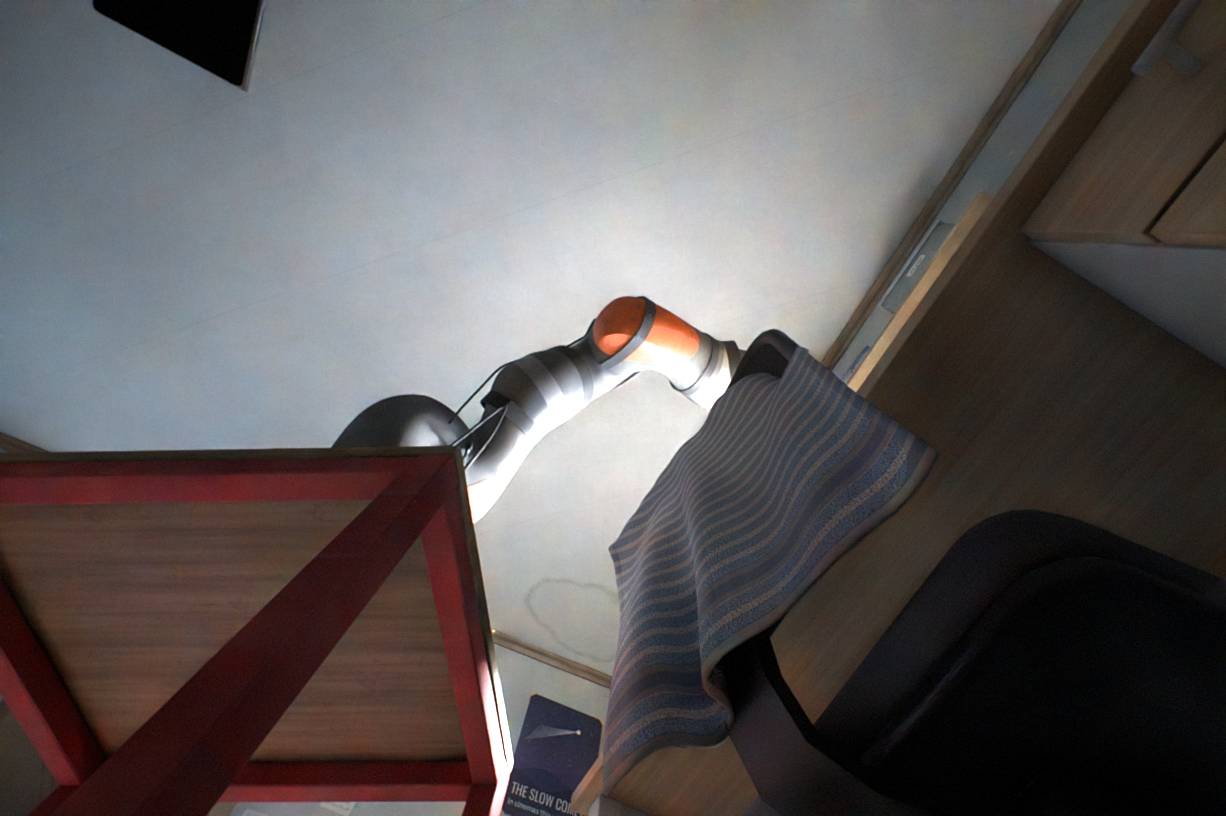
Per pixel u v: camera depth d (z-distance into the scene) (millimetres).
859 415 390
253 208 1982
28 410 2294
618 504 2435
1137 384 549
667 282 2066
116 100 1856
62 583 441
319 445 2341
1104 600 270
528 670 2651
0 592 436
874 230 1987
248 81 1805
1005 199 488
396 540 305
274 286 2088
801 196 1947
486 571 2582
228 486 376
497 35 1774
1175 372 544
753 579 389
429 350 2176
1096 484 593
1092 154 447
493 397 837
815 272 2046
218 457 397
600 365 963
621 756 380
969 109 1838
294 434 2323
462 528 411
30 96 1855
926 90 1819
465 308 2111
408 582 437
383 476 371
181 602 447
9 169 1942
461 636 424
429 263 2049
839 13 1741
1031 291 516
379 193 1958
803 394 501
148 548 427
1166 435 570
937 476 591
